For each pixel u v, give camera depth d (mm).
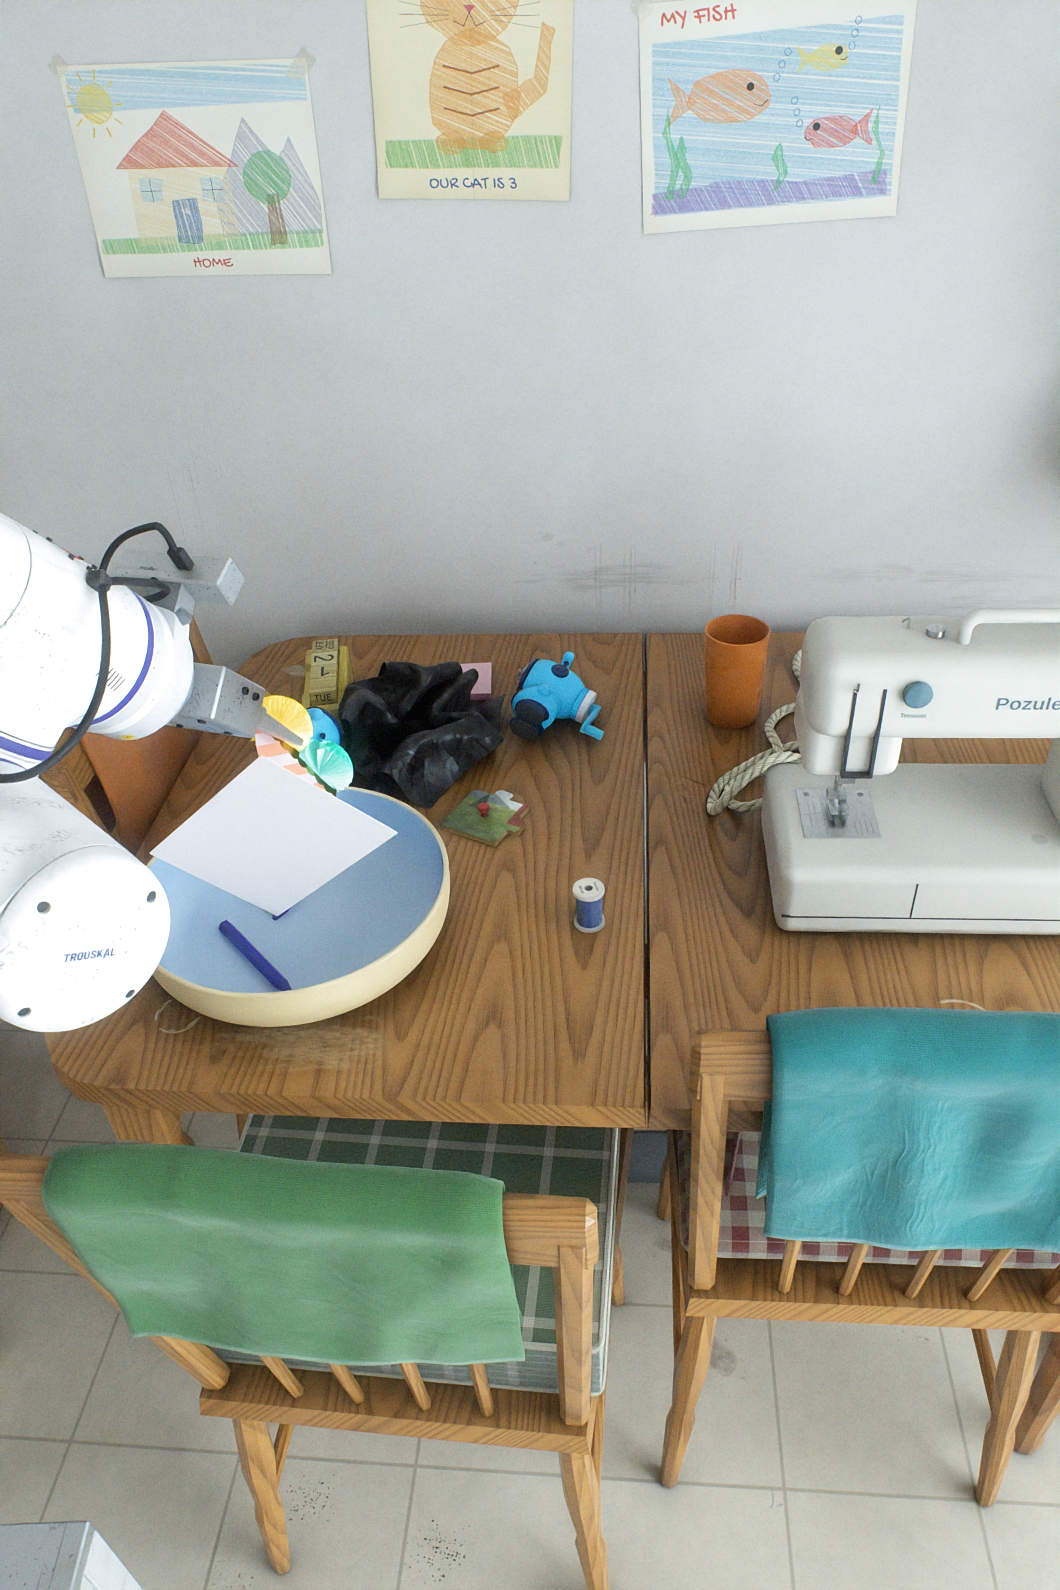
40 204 1284
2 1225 1686
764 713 1352
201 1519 1347
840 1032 736
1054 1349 1215
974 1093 748
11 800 565
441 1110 924
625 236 1258
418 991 1017
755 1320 1511
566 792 1245
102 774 1173
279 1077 945
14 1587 780
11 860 520
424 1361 771
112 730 722
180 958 1051
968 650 910
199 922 1090
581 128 1195
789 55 1139
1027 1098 745
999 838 1015
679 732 1328
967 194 1204
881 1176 816
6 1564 792
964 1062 724
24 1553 797
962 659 905
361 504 1486
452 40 1153
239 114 1211
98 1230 706
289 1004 936
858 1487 1338
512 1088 924
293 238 1285
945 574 1481
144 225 1288
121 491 1501
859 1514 1315
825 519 1448
